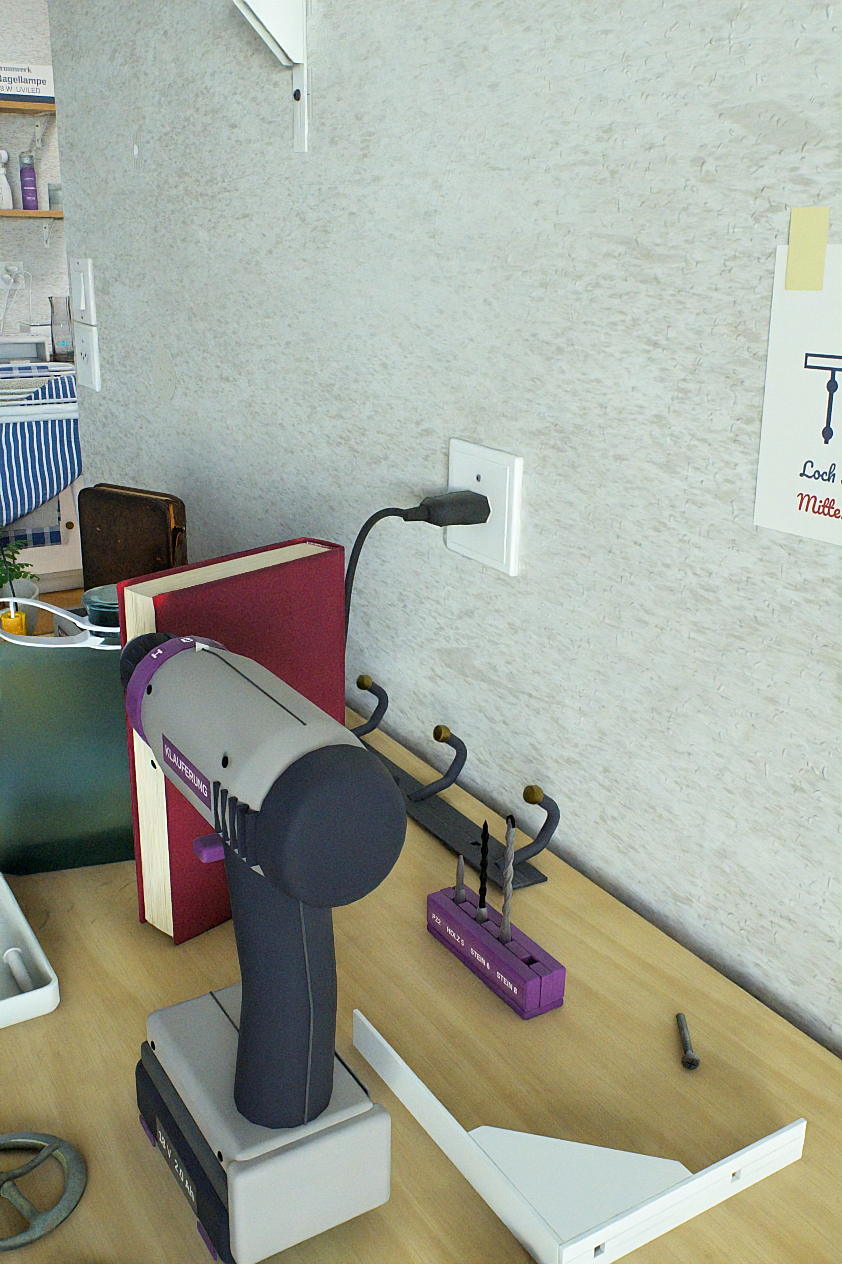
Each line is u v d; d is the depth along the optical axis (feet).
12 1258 1.643
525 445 2.716
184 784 1.512
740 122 2.045
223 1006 1.839
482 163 2.689
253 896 1.488
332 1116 1.619
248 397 4.002
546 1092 1.976
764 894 2.285
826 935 2.166
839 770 2.080
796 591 2.100
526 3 2.474
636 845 2.597
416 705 3.341
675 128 2.175
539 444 2.670
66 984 2.230
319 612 2.434
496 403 2.787
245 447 4.089
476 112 2.679
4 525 6.297
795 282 1.994
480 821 2.865
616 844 2.657
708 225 2.143
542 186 2.522
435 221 2.886
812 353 1.988
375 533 3.390
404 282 3.049
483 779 3.097
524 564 2.791
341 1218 1.636
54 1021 2.127
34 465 6.267
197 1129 1.683
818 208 1.932
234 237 3.898
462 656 3.091
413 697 3.349
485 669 3.007
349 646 3.644
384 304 3.151
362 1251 1.665
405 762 3.170
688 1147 1.863
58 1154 1.805
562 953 2.353
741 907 2.345
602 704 2.622
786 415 2.055
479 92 2.658
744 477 2.163
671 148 2.191
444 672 3.182
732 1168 1.749
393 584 3.346
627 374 2.387
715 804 2.363
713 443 2.216
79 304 5.322
